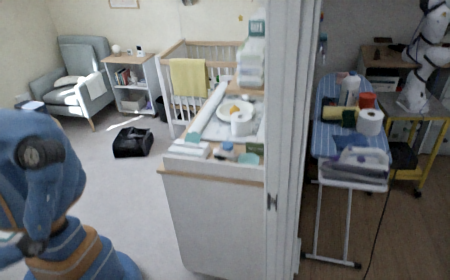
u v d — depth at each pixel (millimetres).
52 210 1114
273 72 812
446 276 1911
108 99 3705
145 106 3881
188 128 1782
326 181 1391
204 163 1380
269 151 962
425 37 1860
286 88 815
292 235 1154
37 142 1048
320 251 2075
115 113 3963
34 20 3498
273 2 716
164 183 1539
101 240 1702
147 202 2569
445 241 2100
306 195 2516
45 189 1075
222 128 1707
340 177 1408
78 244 1531
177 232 1742
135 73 3618
